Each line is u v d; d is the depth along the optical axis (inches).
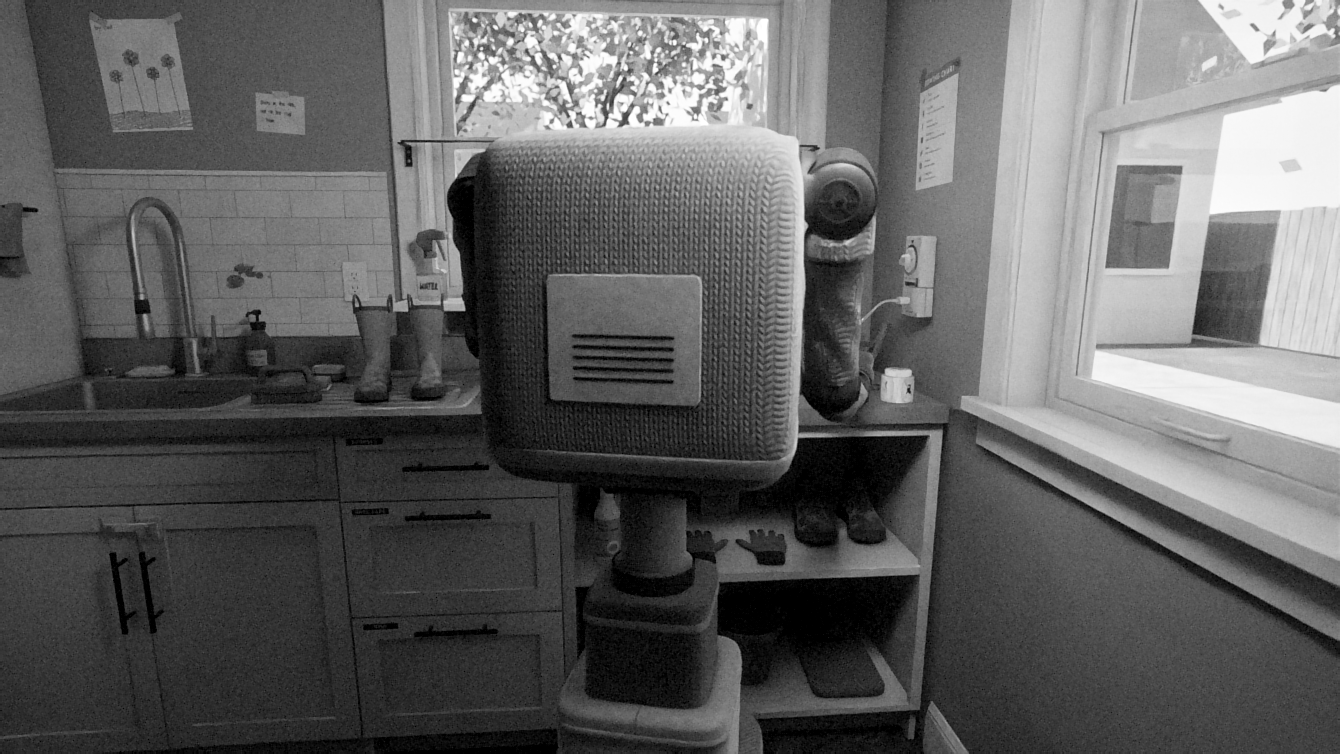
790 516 85.57
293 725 69.98
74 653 67.05
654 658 41.88
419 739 74.90
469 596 68.82
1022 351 58.76
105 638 67.01
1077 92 54.96
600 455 36.38
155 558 65.48
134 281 71.97
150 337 73.19
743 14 87.15
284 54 79.44
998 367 59.68
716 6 86.72
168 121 79.71
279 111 80.43
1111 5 52.88
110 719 68.63
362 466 65.80
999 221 58.90
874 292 89.45
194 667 68.30
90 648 67.09
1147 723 44.12
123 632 64.95
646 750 41.43
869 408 67.34
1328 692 33.02
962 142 66.22
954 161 67.85
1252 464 40.89
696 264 33.88
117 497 64.20
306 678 69.46
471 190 40.82
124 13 77.42
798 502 82.17
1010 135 57.20
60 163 79.80
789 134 88.20
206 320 83.99
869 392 56.91
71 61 77.92
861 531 77.21
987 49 61.50
